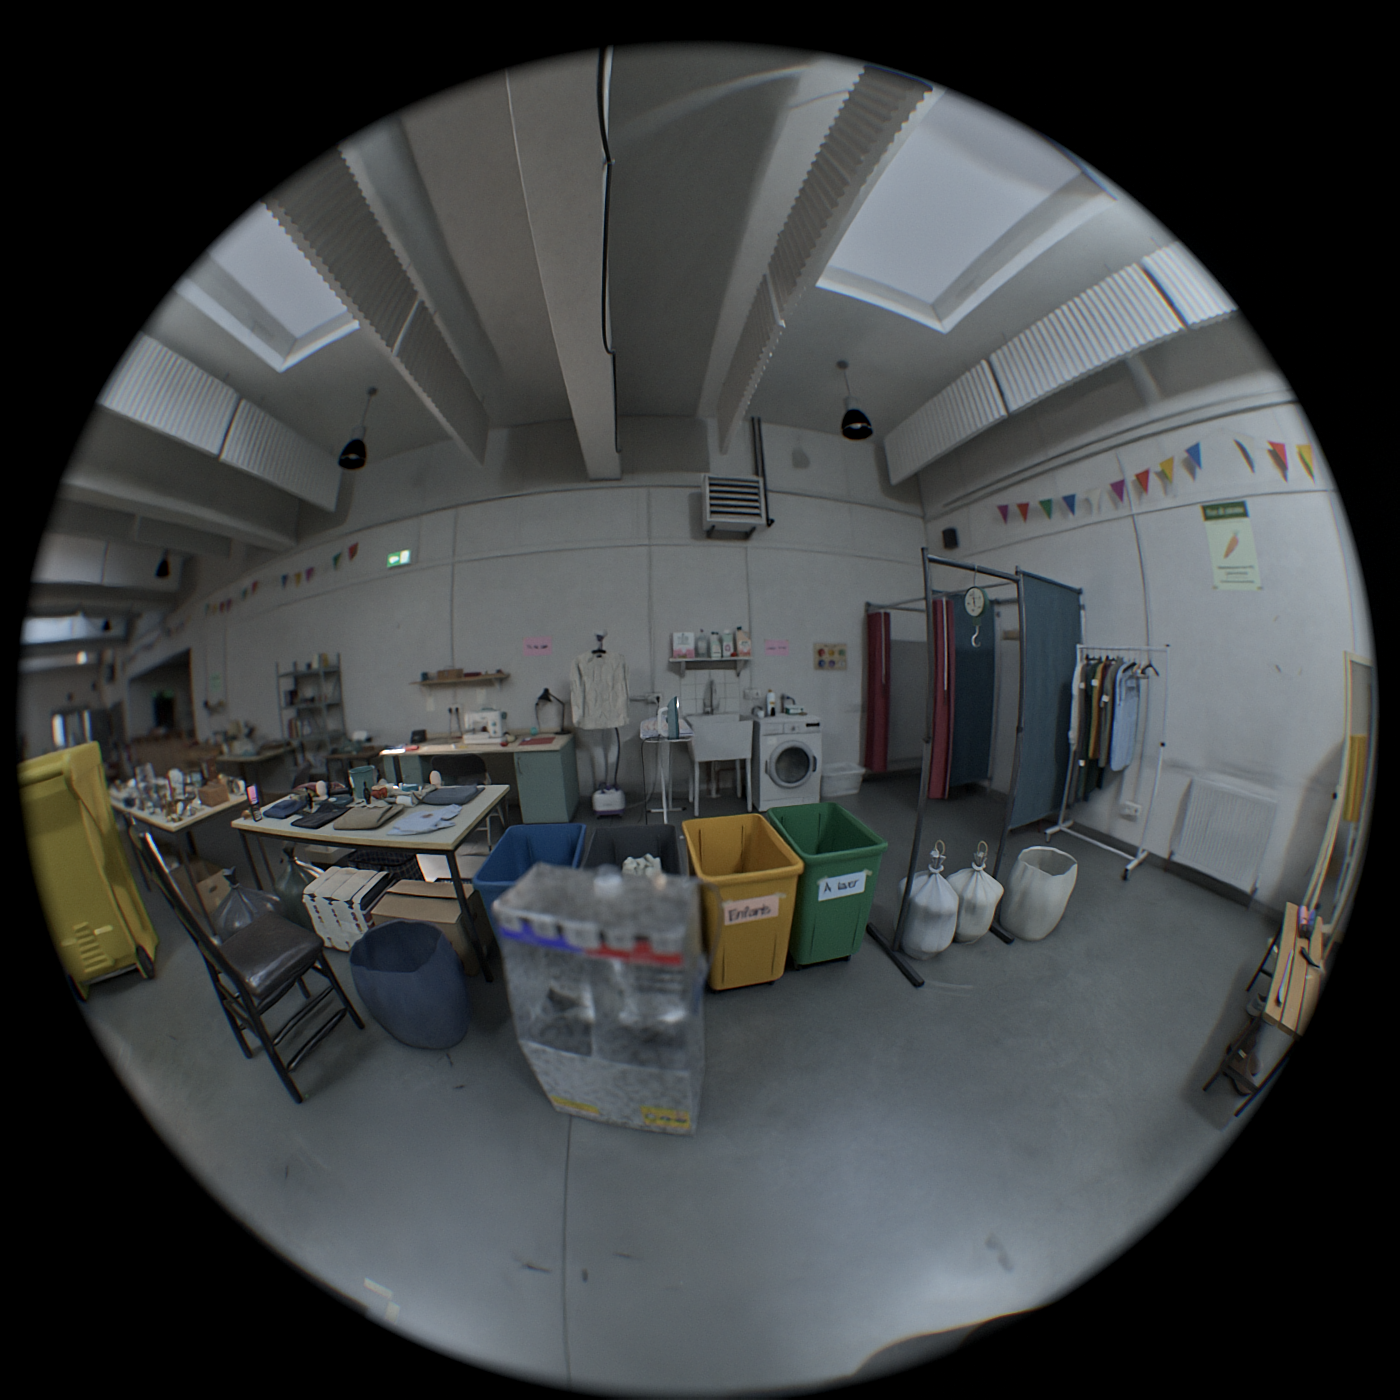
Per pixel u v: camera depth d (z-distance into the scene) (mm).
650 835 1710
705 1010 1325
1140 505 1280
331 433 2142
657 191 736
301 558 3001
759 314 1662
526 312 1667
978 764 3322
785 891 1299
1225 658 840
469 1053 962
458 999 1051
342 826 1235
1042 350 1151
